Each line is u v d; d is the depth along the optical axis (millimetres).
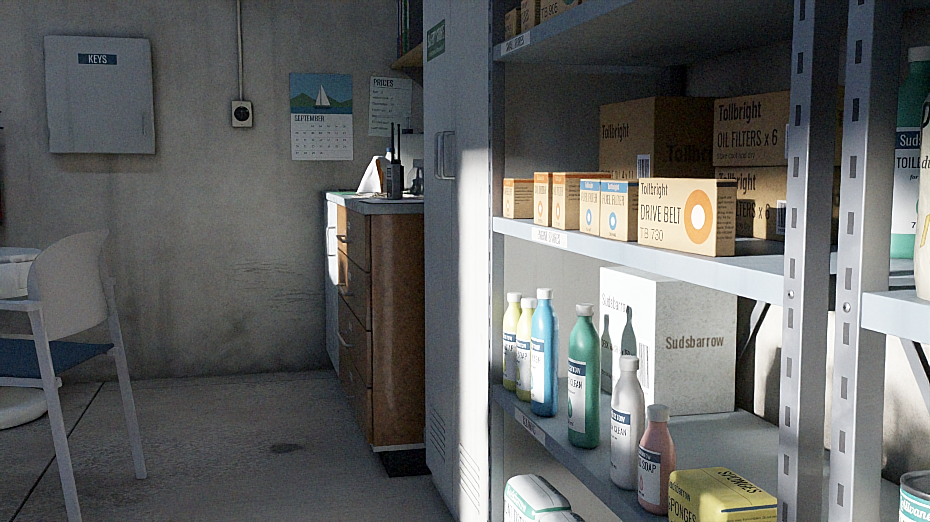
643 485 1303
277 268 4514
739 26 1506
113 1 4226
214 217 4421
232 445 3365
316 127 4486
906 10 1367
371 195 3609
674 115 1703
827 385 1613
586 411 1582
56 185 4247
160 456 3244
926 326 738
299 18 4421
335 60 4479
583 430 1587
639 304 1826
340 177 4540
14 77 4163
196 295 4438
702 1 1274
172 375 4449
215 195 4412
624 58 1943
